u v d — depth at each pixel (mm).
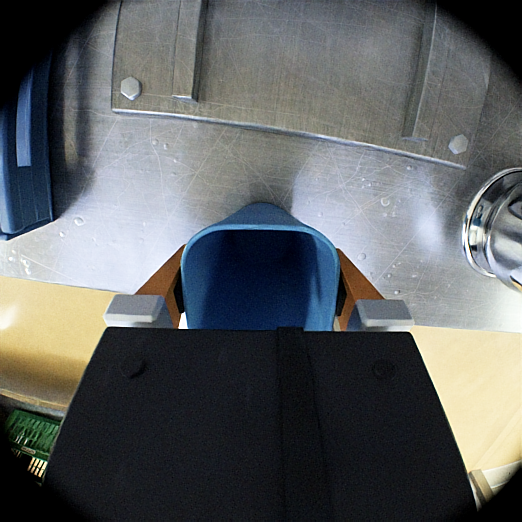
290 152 183
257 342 75
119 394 62
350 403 63
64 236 200
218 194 192
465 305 235
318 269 134
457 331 1285
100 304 1168
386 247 211
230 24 140
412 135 153
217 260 161
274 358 72
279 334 76
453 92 155
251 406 62
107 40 150
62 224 196
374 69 151
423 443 56
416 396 64
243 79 152
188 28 128
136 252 207
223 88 154
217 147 180
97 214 194
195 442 55
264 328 144
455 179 192
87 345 1254
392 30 142
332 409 62
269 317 152
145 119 171
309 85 154
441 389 1439
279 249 206
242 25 140
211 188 190
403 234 207
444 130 165
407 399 64
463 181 192
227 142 179
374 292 104
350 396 64
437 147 169
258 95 156
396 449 55
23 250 203
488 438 1678
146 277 215
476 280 225
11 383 1360
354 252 212
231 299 162
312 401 60
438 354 1336
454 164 174
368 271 219
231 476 51
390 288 225
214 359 71
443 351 1330
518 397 1526
